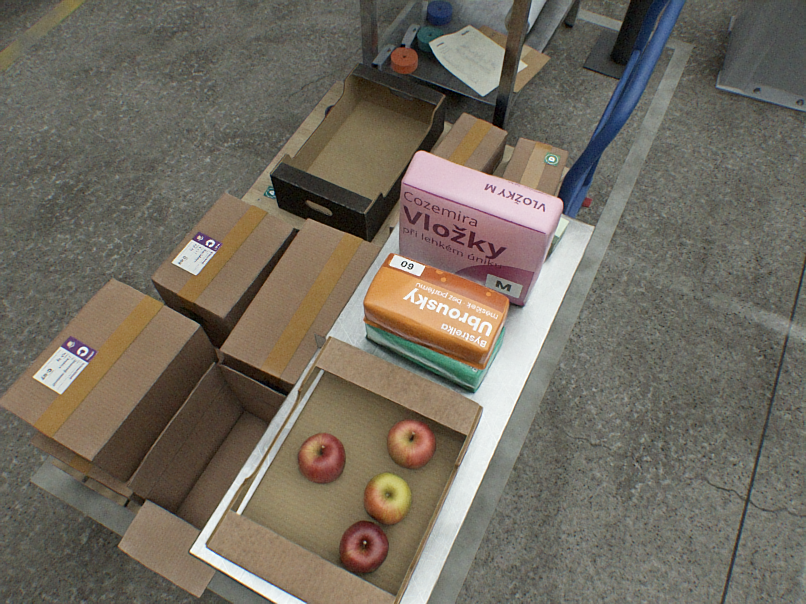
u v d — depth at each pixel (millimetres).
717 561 1601
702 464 1719
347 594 777
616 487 1687
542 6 2243
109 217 2098
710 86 2418
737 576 1584
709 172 2213
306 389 928
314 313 1451
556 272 1091
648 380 1836
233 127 2295
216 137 2272
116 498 1523
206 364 1425
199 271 1524
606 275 2006
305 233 1559
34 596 1548
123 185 2163
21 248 2036
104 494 1527
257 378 1457
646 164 2228
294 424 951
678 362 1864
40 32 2531
